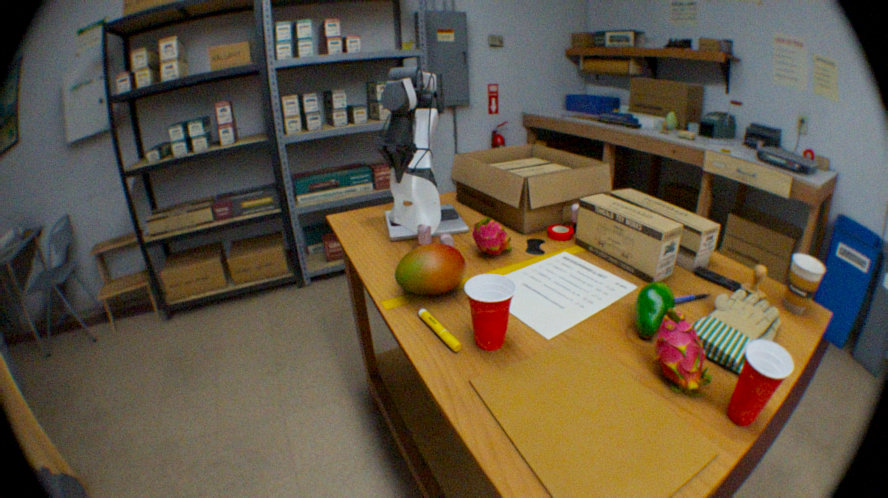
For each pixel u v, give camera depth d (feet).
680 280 2.513
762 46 5.682
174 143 5.878
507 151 4.435
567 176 3.345
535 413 1.576
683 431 1.356
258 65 5.943
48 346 5.105
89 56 5.216
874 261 3.501
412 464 3.442
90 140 5.918
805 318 1.880
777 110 5.884
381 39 8.046
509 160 4.496
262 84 6.096
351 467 3.993
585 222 2.980
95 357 5.424
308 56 6.273
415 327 2.234
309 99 6.704
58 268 5.703
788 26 4.829
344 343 6.151
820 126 4.965
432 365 1.929
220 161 7.518
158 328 6.441
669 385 1.637
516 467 1.346
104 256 6.870
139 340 6.047
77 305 6.752
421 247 2.486
